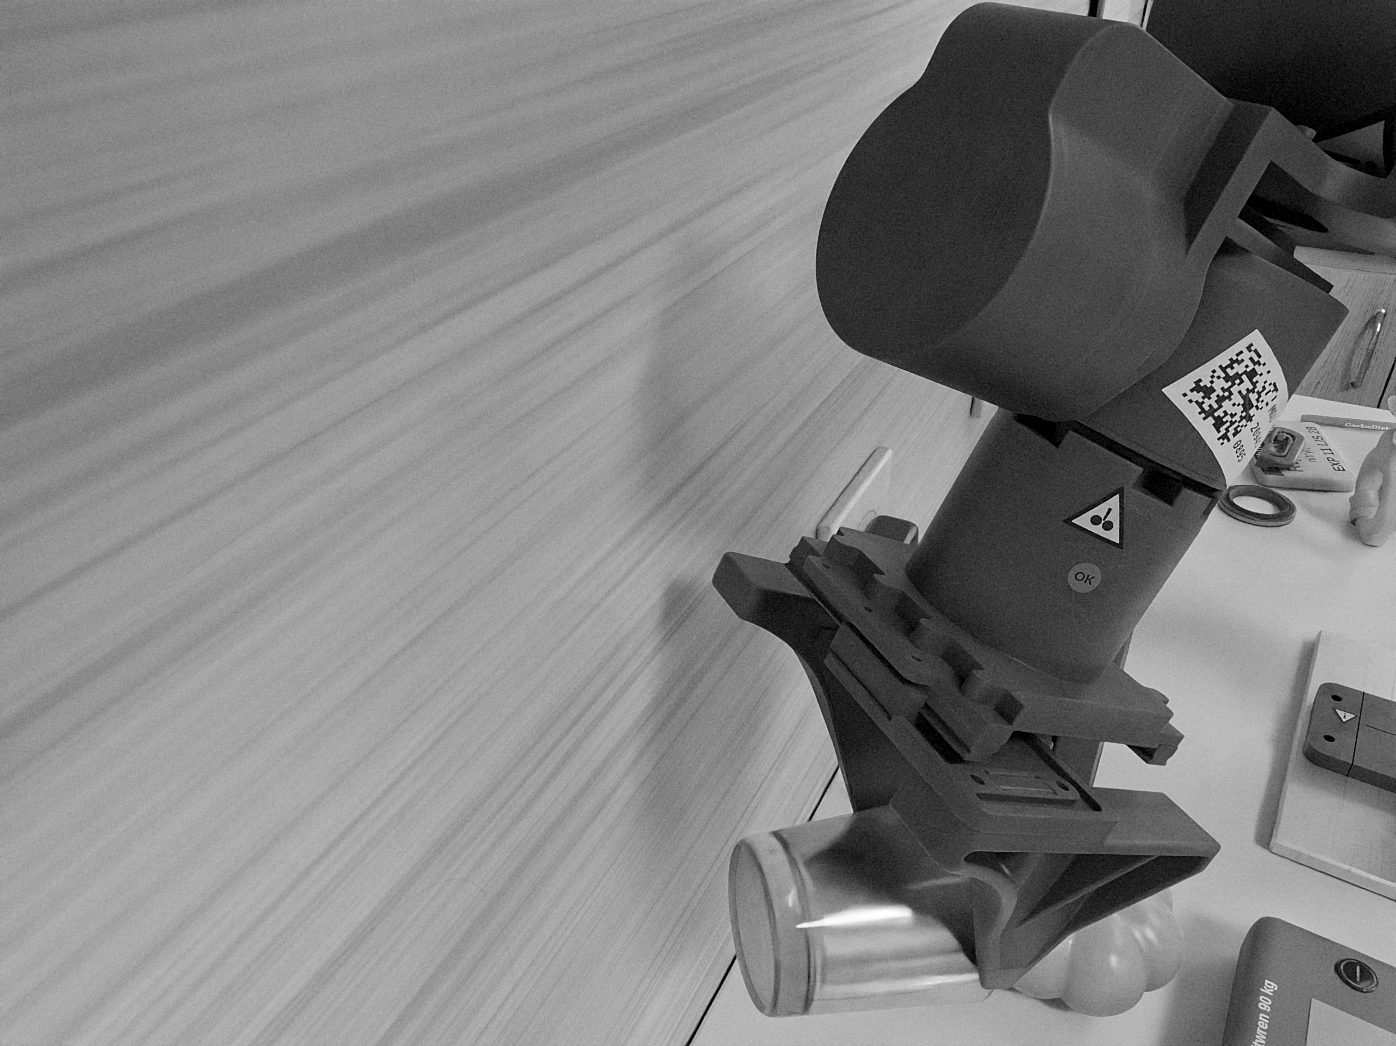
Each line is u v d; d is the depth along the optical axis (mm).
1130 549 242
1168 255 198
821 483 456
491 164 206
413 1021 258
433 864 249
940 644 247
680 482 323
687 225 287
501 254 216
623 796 342
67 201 134
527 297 228
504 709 261
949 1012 484
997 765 241
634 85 246
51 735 150
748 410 359
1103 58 179
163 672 165
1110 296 193
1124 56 181
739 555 304
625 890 364
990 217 185
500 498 237
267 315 166
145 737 165
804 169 352
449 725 241
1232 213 202
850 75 369
